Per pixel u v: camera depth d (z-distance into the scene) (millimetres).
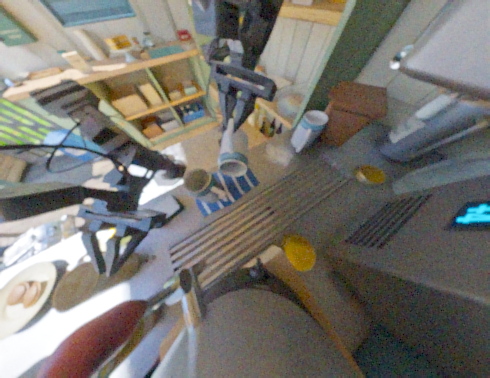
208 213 345
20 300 260
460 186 198
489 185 168
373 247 194
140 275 281
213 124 1951
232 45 161
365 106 313
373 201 340
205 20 114
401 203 254
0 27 830
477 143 348
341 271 242
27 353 228
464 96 110
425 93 377
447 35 54
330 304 241
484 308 89
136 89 1373
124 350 171
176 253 296
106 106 1153
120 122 1307
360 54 397
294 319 91
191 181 310
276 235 294
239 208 328
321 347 75
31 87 884
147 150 218
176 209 326
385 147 407
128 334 51
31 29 934
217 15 108
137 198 197
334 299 244
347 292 247
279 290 134
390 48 392
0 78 1127
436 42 57
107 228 182
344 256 216
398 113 448
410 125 345
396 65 138
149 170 223
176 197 377
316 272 267
